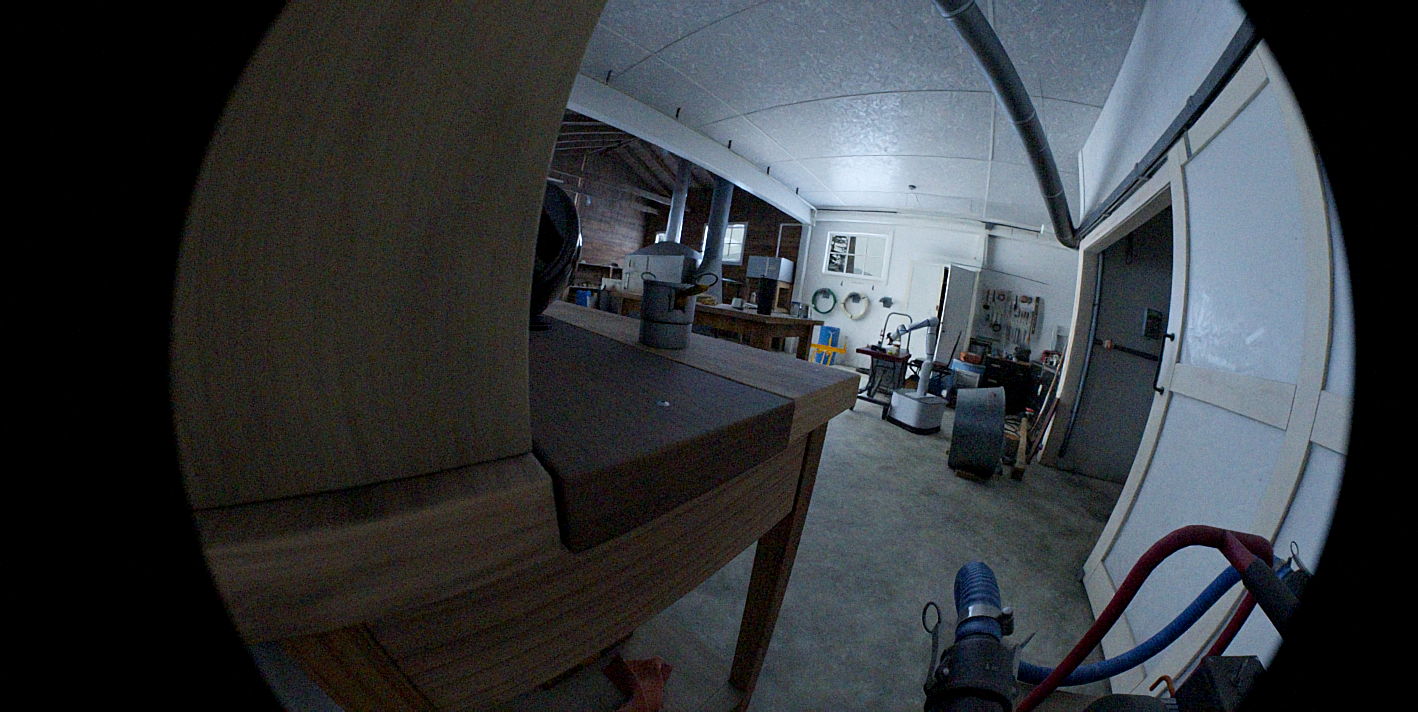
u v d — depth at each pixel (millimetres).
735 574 1035
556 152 5871
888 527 1402
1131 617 456
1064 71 1113
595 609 152
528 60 70
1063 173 2276
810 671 664
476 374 89
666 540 198
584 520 111
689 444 157
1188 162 463
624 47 1833
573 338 351
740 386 265
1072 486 1792
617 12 1416
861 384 4573
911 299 4832
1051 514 1450
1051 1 681
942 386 3880
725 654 700
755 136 3456
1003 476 1991
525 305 100
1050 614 744
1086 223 1705
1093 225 1635
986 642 123
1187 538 119
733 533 271
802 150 3670
